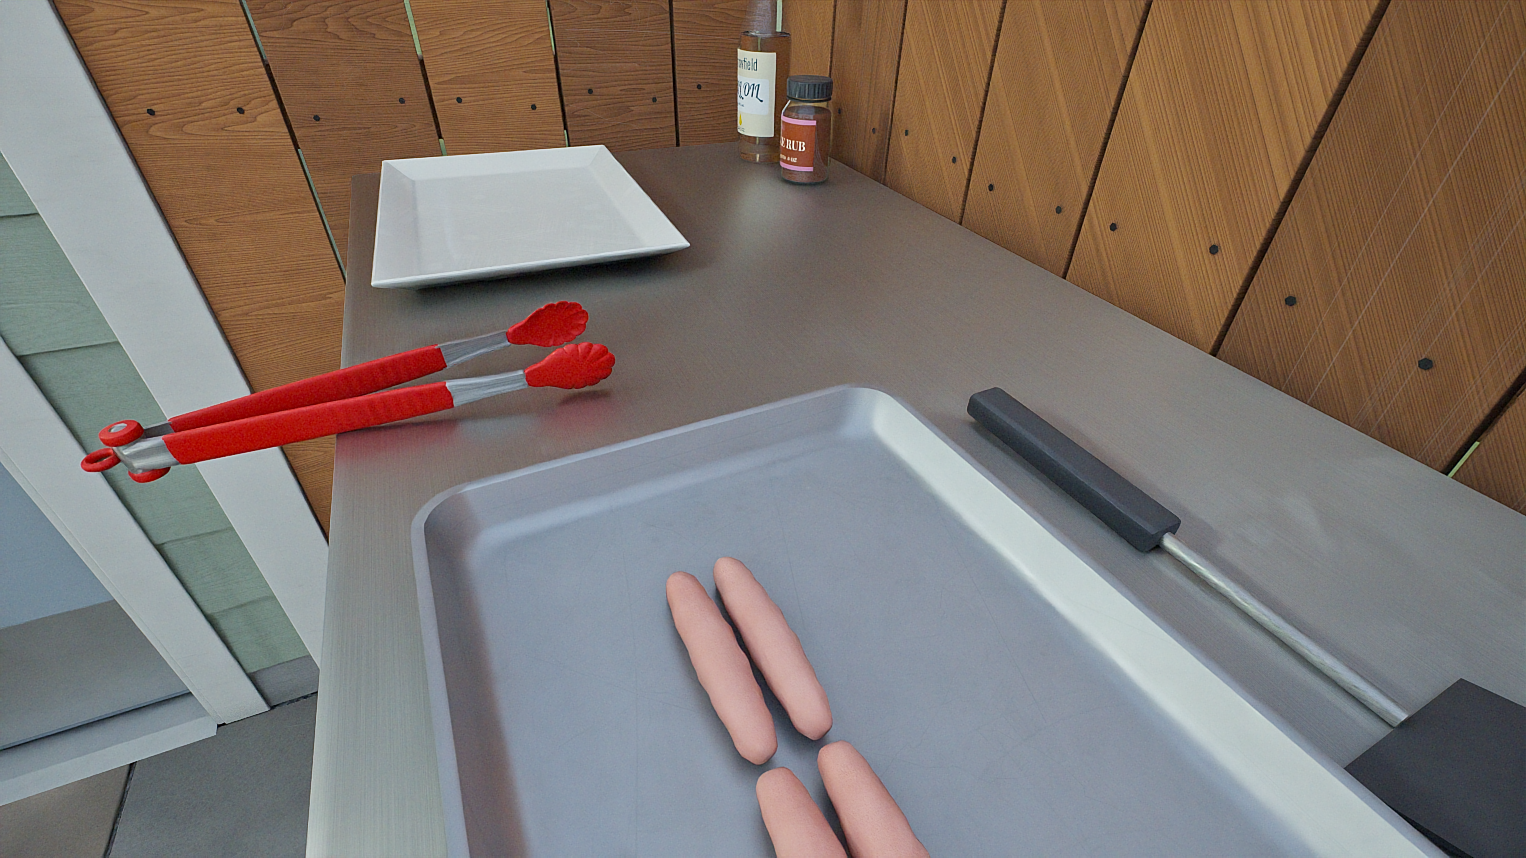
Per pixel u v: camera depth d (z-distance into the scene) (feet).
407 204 2.102
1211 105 1.479
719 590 0.899
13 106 2.210
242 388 2.938
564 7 2.690
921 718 0.790
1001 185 2.076
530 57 2.732
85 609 3.466
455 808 0.625
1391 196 1.239
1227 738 0.746
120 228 2.481
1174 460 1.198
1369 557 1.020
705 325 1.564
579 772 0.731
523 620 0.888
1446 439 1.248
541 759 0.742
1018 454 1.201
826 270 1.832
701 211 2.189
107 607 3.506
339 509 1.052
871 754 0.754
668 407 1.294
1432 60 1.152
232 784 3.608
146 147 2.412
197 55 2.337
